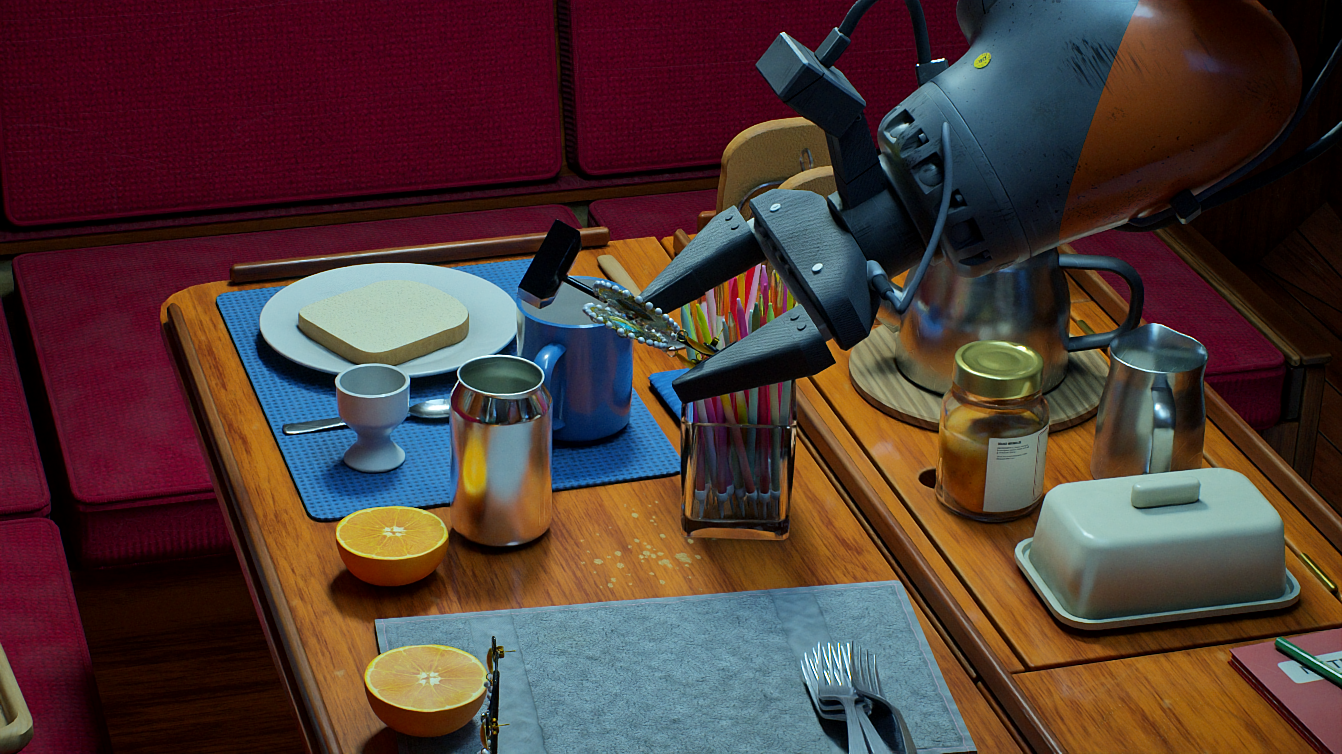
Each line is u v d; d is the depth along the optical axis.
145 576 2.711
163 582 2.719
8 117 3.076
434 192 3.232
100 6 3.071
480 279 2.305
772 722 1.804
